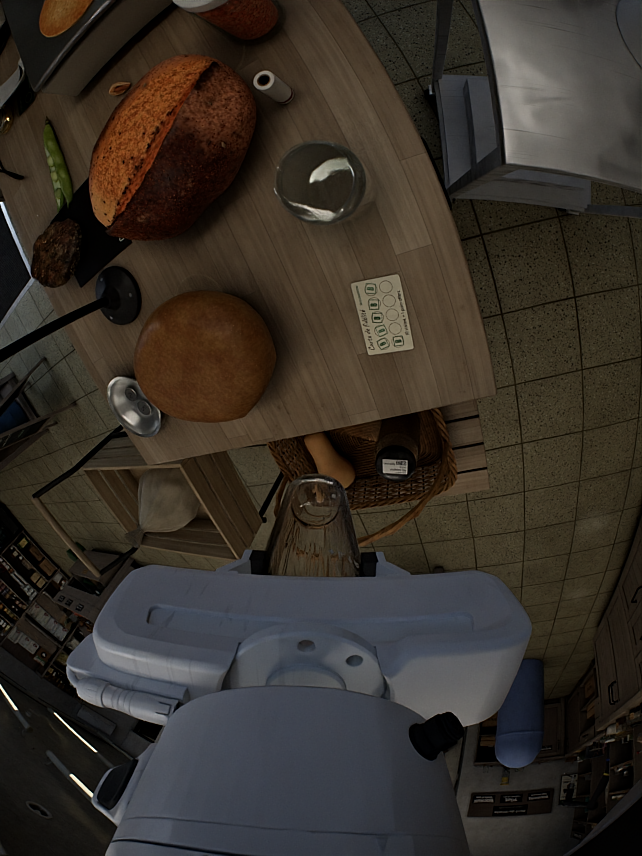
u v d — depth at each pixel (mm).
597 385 1093
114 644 109
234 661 112
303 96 266
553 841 1259
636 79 113
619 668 1207
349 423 479
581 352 1058
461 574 162
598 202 751
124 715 5131
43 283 428
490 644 97
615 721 1058
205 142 248
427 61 689
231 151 268
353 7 616
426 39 636
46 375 2161
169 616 135
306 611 141
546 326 1067
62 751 2437
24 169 385
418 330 379
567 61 142
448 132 688
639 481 1206
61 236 410
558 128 192
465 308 347
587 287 928
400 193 302
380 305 376
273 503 2067
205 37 235
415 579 162
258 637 112
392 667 101
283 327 430
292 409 496
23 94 296
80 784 1538
